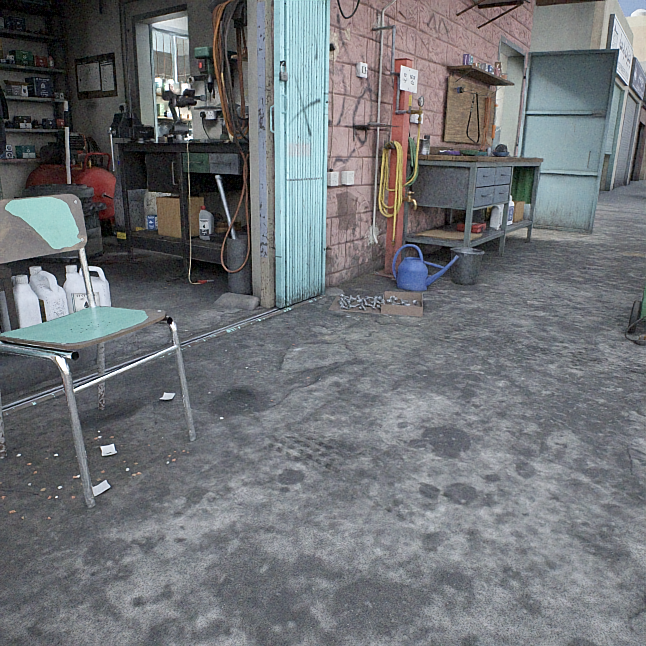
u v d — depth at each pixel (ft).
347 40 10.481
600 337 8.852
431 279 11.423
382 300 9.913
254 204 9.833
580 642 3.216
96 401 6.246
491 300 10.951
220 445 5.392
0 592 3.483
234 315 9.607
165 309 9.869
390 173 12.193
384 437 5.606
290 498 4.581
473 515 4.410
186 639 3.200
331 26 9.963
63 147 17.422
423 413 6.144
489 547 4.045
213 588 3.603
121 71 16.799
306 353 7.861
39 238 4.957
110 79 17.172
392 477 4.920
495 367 7.497
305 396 6.493
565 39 34.105
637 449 5.437
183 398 5.311
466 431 5.754
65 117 14.524
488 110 16.904
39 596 3.469
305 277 10.360
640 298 11.377
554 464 5.155
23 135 18.521
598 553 3.974
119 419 5.850
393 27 10.841
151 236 12.990
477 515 4.412
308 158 9.705
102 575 3.673
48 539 4.001
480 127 17.110
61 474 4.826
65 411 5.984
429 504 4.545
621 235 20.761
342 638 3.247
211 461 5.099
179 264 13.678
